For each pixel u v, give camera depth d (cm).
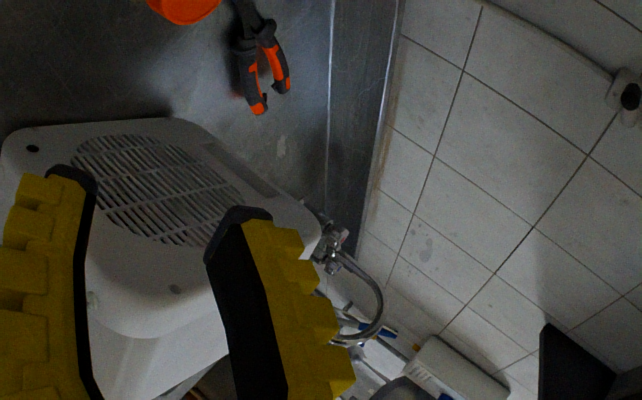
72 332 7.5
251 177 48.8
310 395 9.3
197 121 55.9
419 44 63.8
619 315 69.3
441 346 128.7
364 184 92.6
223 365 227.8
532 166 64.0
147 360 29.7
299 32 61.5
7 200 31.6
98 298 26.7
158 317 27.8
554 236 70.0
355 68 70.4
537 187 65.9
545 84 53.1
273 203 45.0
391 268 121.2
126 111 45.2
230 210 12.6
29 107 34.6
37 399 6.1
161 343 29.7
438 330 128.2
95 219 30.5
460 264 96.3
